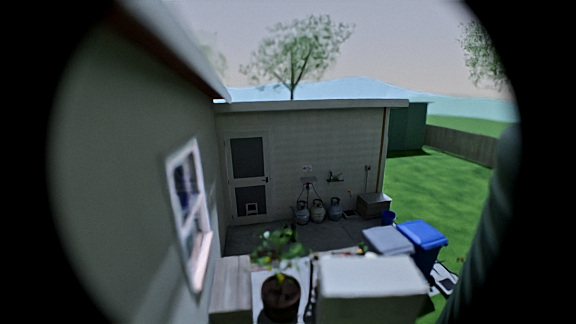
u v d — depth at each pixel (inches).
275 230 164.96
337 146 169.16
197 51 47.68
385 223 163.36
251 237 157.15
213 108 135.36
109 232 30.49
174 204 59.41
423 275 101.64
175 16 31.54
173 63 57.47
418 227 104.35
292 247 95.46
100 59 29.72
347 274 63.80
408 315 58.11
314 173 172.55
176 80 69.30
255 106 139.43
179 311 53.72
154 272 43.73
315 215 169.11
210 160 121.91
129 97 39.37
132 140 40.37
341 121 163.91
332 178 172.65
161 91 56.50
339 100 147.77
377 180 184.51
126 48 37.93
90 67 27.14
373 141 173.43
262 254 138.97
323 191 178.68
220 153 155.13
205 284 85.08
